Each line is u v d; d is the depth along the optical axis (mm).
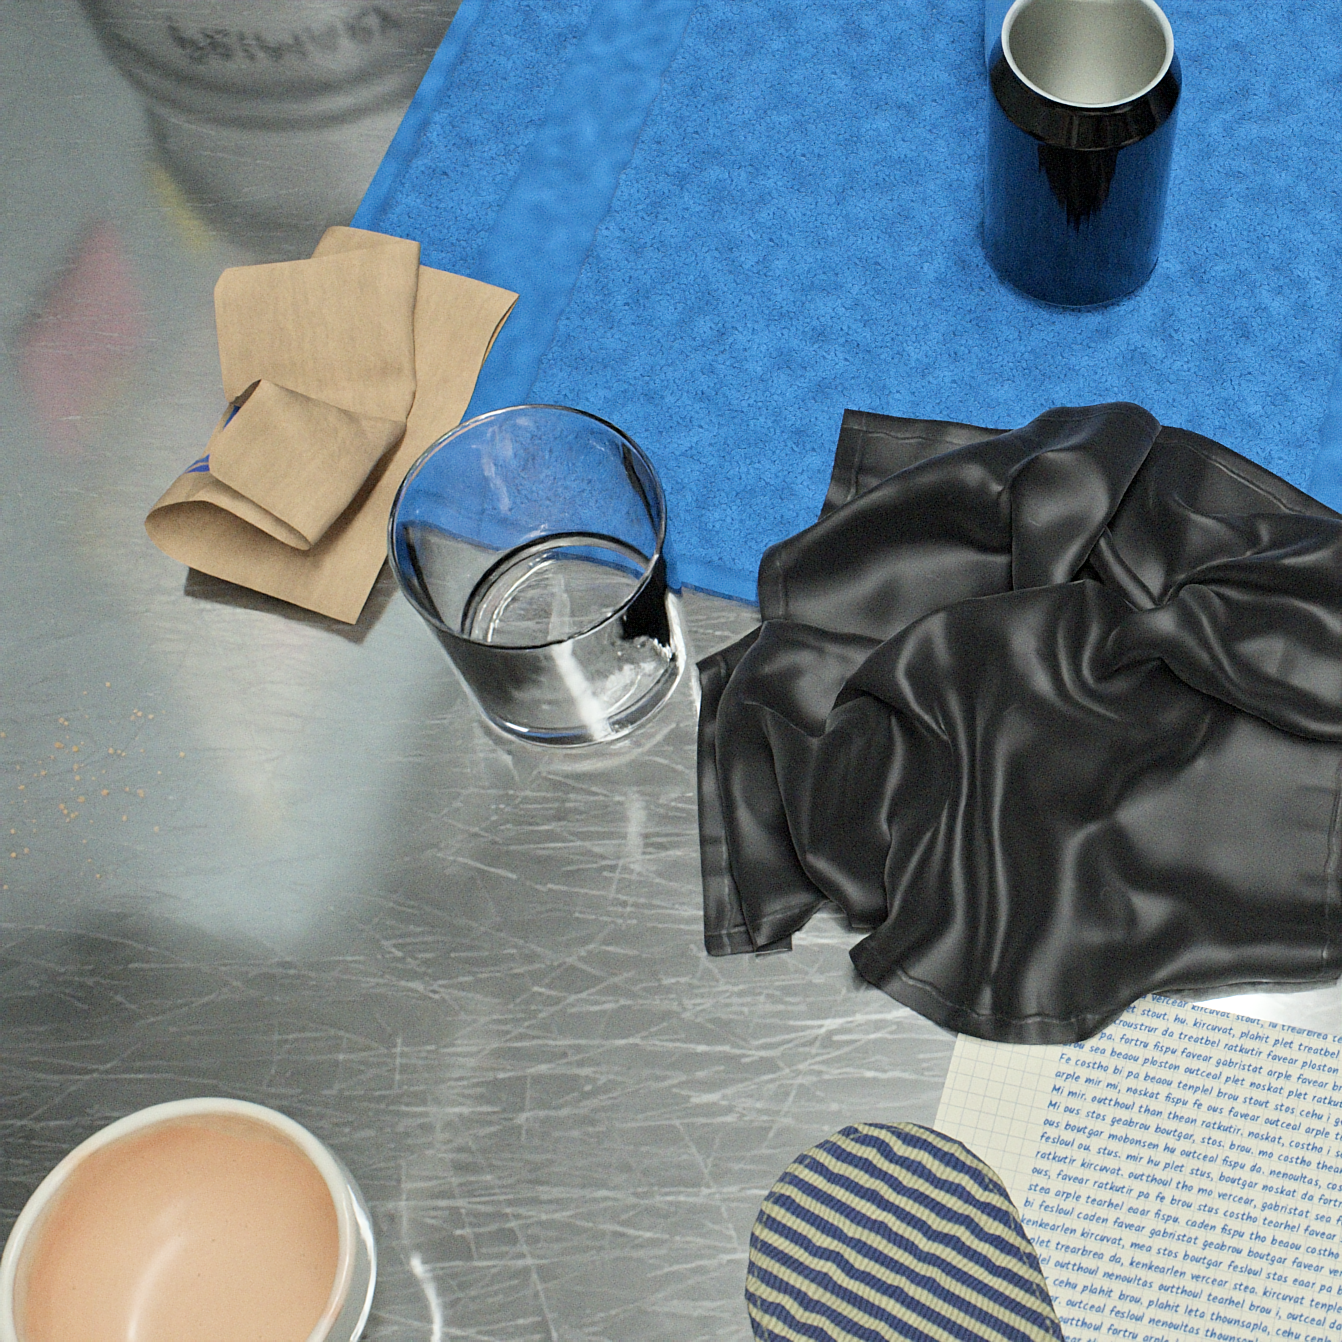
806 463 834
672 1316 690
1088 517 806
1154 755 786
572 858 756
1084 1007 745
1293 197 920
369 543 790
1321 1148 738
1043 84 862
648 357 848
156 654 773
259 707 768
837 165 901
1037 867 765
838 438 838
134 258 847
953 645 776
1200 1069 746
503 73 903
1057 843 775
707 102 908
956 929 758
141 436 812
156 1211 663
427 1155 704
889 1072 734
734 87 914
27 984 715
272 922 734
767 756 767
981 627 773
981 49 938
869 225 889
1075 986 750
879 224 889
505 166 882
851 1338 690
